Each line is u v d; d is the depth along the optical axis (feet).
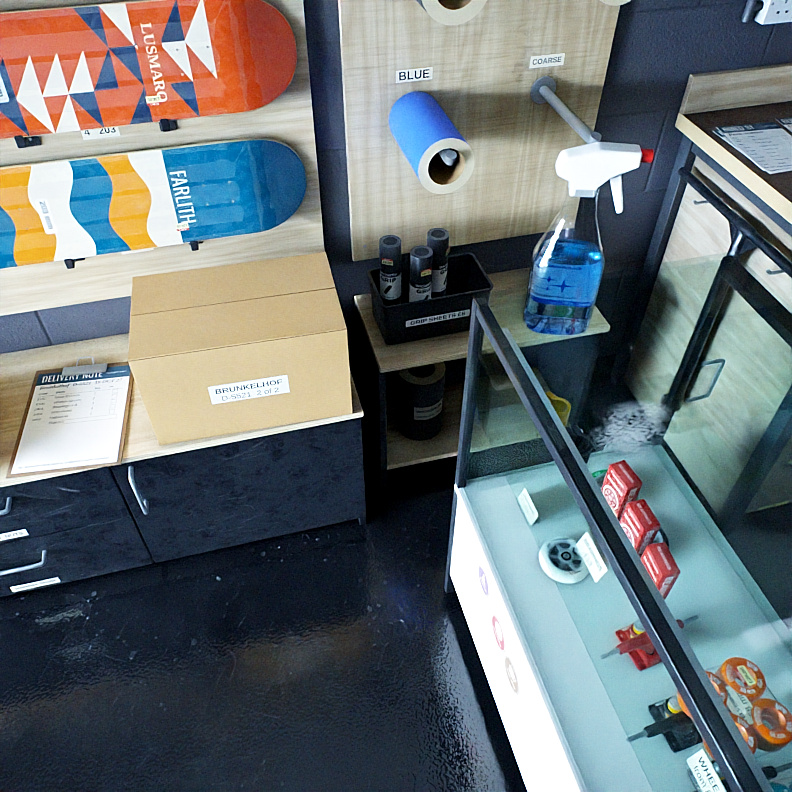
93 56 4.118
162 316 4.653
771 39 5.439
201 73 4.305
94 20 4.037
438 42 4.740
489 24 4.744
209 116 4.477
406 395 6.334
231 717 5.257
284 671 5.497
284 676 5.470
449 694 5.374
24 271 5.125
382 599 5.921
